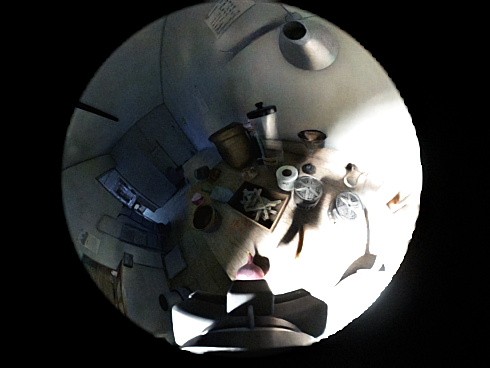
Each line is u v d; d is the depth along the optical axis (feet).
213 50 0.709
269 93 1.078
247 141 1.600
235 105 1.728
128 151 4.361
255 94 1.239
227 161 1.904
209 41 0.516
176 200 7.543
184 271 2.826
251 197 1.094
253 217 1.054
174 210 6.606
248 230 0.975
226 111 2.066
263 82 0.971
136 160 5.140
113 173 5.803
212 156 3.238
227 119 2.302
